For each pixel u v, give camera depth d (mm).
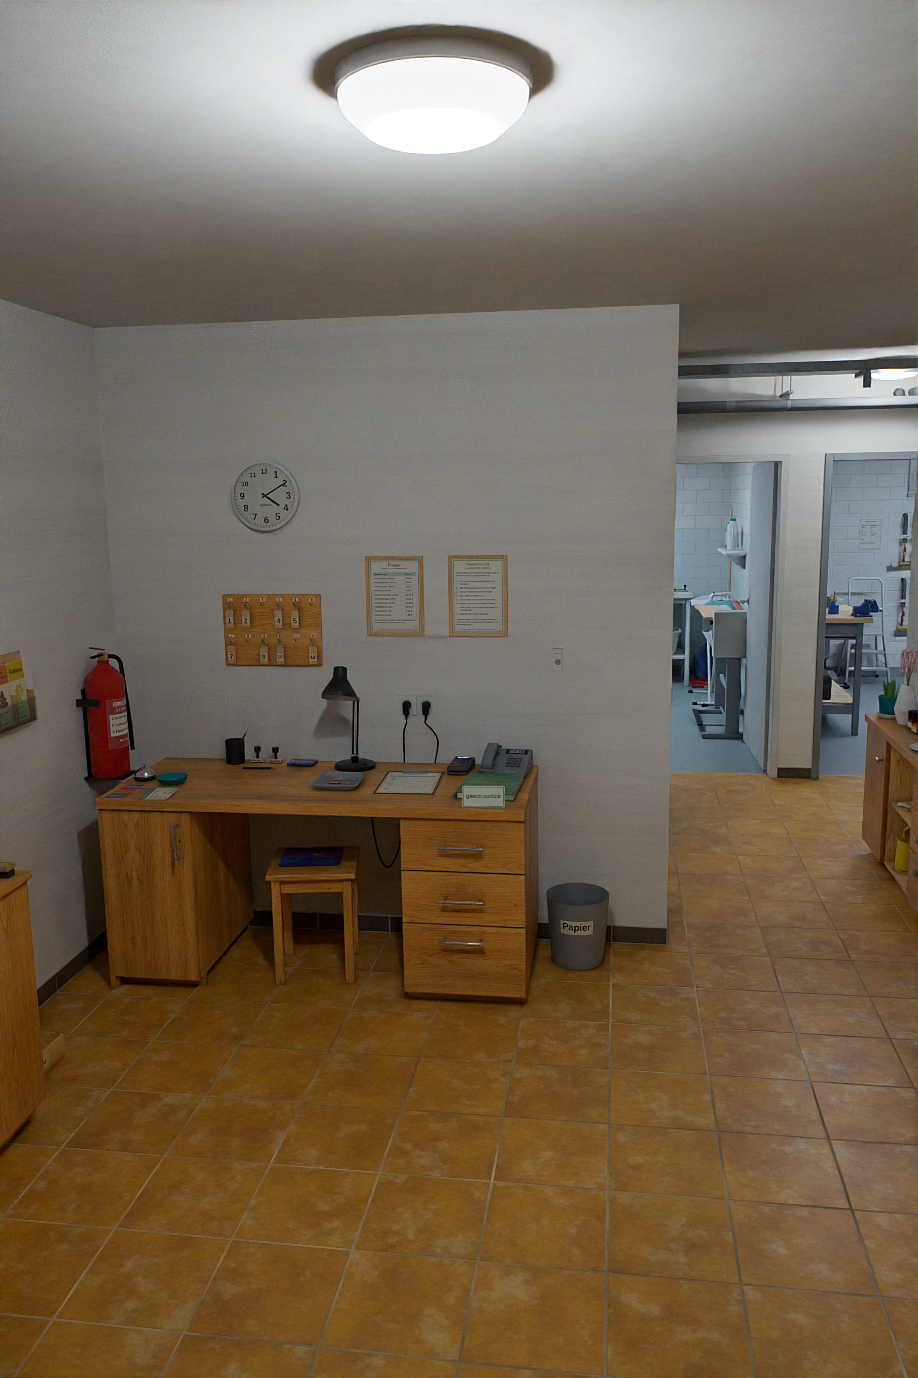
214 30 1607
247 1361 2363
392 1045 3707
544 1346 2392
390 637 4435
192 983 4189
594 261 3269
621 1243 2715
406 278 3482
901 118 2040
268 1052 3674
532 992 4083
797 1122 3220
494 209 2650
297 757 4587
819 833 5903
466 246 3043
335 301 3876
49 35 1615
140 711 4656
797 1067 3525
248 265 3248
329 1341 2415
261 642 4504
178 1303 2536
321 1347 2400
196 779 4279
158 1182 2986
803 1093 3373
